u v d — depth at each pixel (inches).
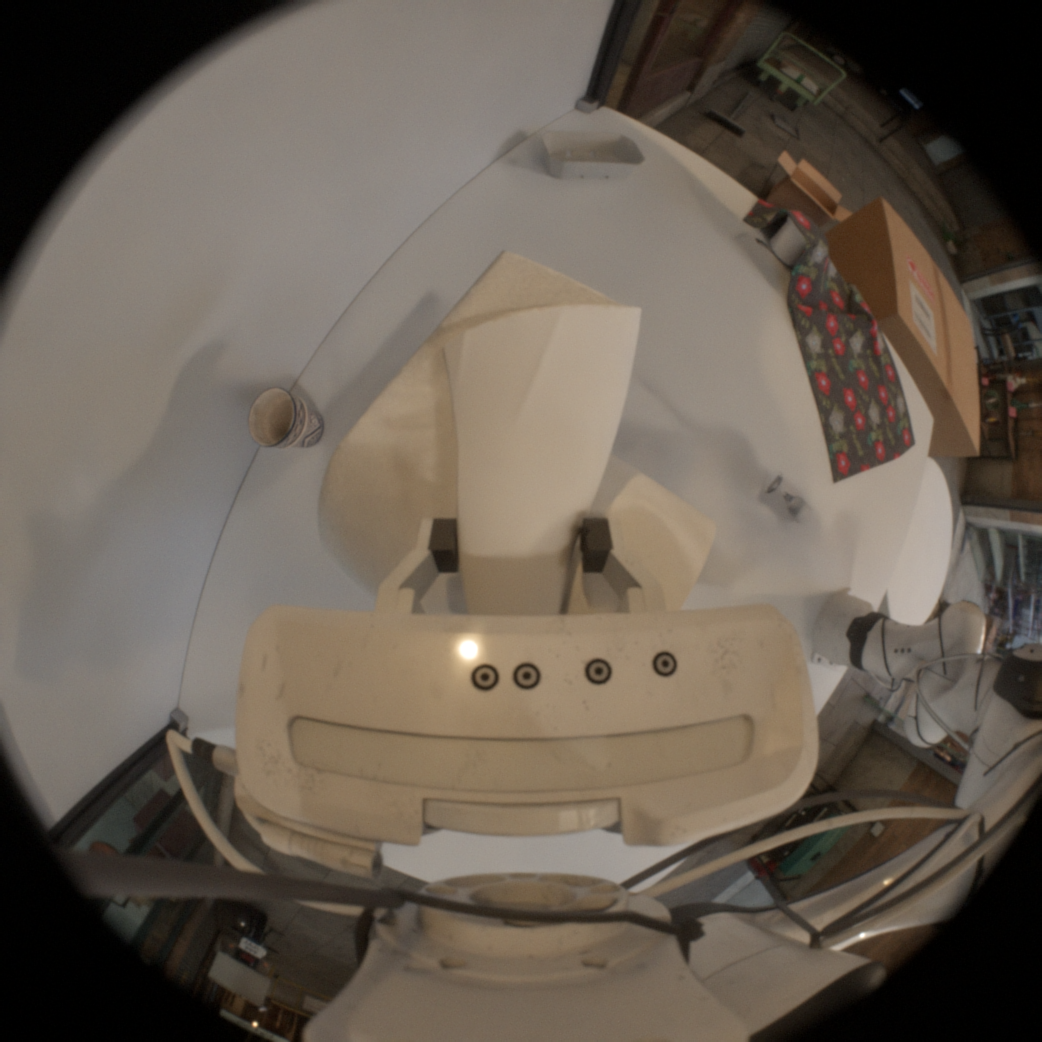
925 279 22.06
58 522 6.24
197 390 12.33
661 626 4.45
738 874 66.06
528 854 24.76
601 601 6.43
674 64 25.46
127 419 8.76
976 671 7.93
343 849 3.07
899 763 48.50
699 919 4.03
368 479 7.68
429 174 15.65
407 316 20.28
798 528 23.64
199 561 19.06
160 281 6.70
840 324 21.80
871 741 61.86
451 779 3.45
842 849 46.08
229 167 5.55
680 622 4.49
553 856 25.00
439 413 7.79
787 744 3.28
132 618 13.19
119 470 9.40
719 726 3.74
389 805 3.12
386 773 3.43
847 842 46.42
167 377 10.00
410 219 18.15
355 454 7.84
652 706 3.86
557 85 14.24
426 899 2.27
